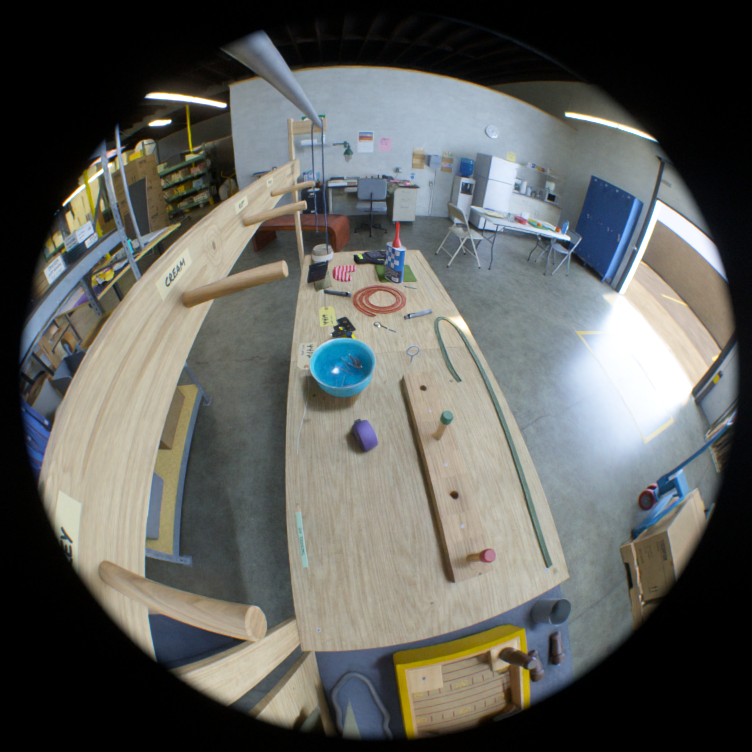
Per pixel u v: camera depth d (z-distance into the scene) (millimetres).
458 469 583
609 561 984
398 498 567
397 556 480
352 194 4166
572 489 1383
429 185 4204
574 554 1086
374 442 605
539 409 1816
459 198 4140
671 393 1968
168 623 462
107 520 75
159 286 158
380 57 4131
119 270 1496
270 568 1083
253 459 1494
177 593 58
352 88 2555
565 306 2866
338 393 656
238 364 1992
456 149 3639
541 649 367
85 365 85
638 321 3000
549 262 3829
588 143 2791
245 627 53
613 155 2355
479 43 2037
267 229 3120
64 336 576
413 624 376
